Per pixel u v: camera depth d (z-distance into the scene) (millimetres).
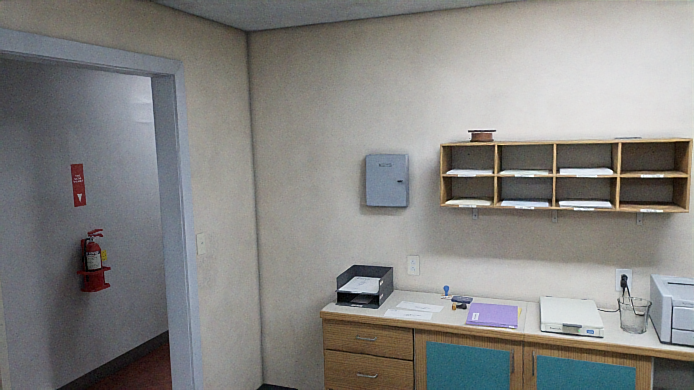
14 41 1905
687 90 2541
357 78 3121
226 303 3194
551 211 2824
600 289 2786
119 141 4122
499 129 2867
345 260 3296
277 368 3578
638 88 2611
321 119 3236
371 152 3146
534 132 2806
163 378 3981
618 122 2660
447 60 2921
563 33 2699
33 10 1990
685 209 2352
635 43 2593
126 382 3939
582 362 2409
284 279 3472
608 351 2365
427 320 2671
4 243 3287
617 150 2432
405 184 3021
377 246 3207
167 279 2868
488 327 2558
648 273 2696
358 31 3084
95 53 2232
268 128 3376
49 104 3555
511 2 2769
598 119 2690
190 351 2881
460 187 2970
